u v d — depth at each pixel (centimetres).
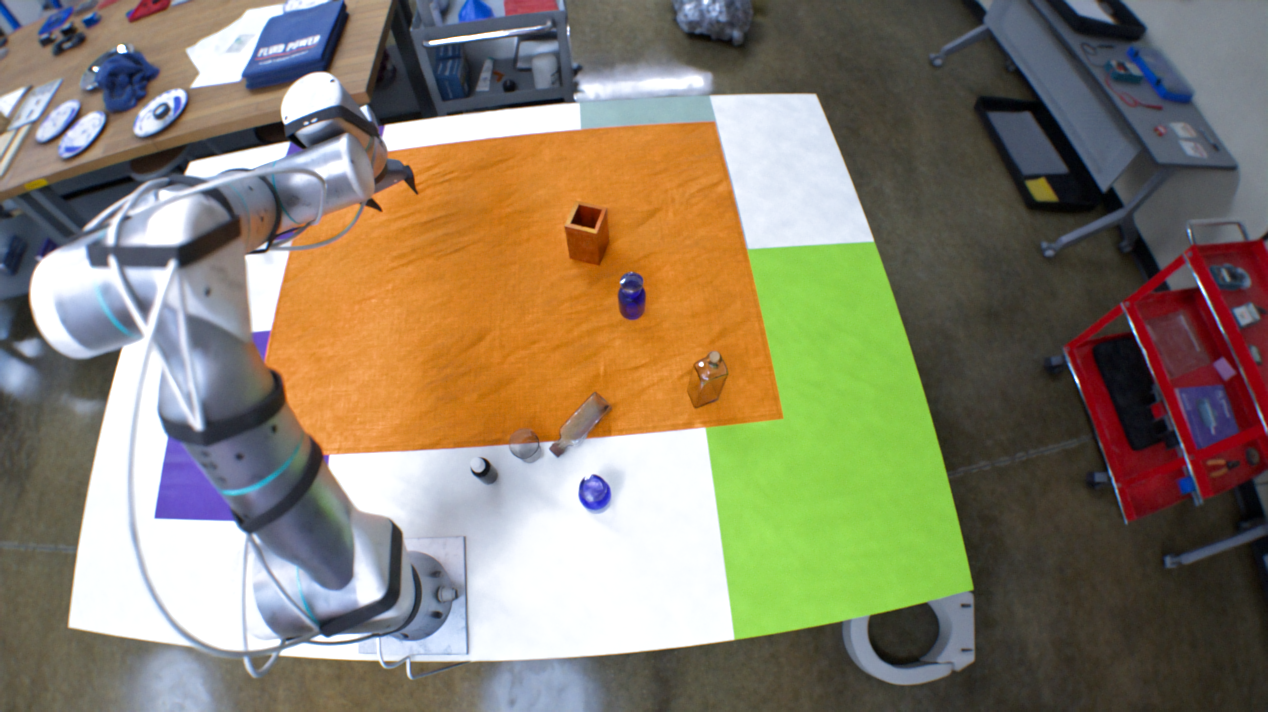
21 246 200.2
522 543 96.1
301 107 68.1
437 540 95.0
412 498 99.3
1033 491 177.8
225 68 149.3
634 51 283.3
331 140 69.8
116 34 168.8
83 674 139.4
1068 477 179.5
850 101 268.1
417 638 86.2
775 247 125.4
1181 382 144.5
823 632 159.3
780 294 119.7
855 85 274.4
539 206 130.2
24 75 163.7
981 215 235.7
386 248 124.9
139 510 94.9
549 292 119.5
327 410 106.7
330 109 68.4
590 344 114.0
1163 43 186.1
